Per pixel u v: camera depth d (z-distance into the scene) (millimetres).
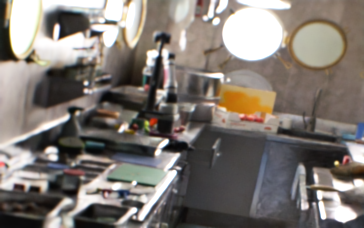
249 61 6971
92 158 4444
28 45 3704
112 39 5647
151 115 5340
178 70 6429
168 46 6954
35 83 4154
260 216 6730
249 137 6559
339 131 7096
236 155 6602
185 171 6046
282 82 7012
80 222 2735
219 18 6880
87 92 4512
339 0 6814
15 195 2946
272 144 6564
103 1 5237
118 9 5677
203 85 6497
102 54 5400
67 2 4405
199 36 6925
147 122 5769
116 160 4492
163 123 5356
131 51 6611
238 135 6557
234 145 6580
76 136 4652
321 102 7050
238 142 6572
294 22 6873
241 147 6583
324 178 4905
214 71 7001
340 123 7076
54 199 2952
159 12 6833
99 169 4223
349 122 7090
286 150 6575
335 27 6785
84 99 5327
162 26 6892
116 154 4655
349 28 6874
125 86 6398
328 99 7041
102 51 5414
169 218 5601
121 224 2846
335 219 3891
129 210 2954
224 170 6638
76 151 4565
